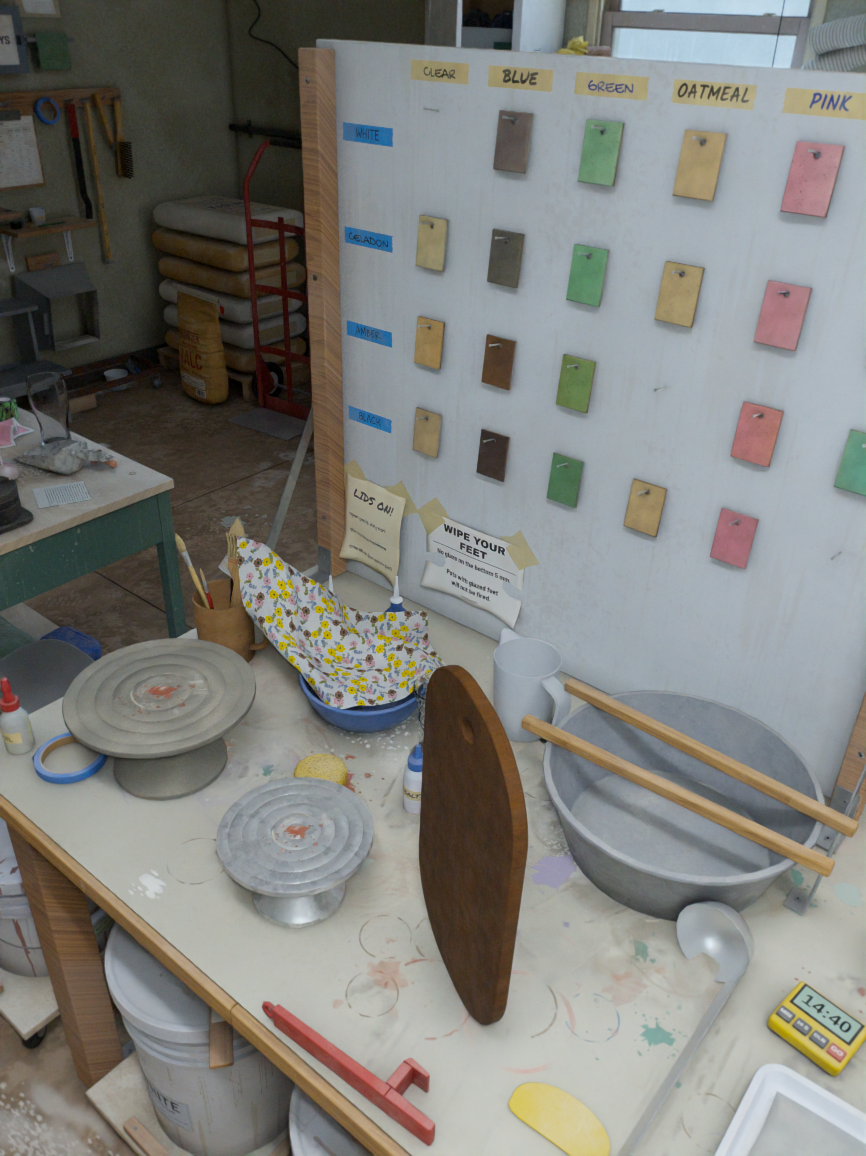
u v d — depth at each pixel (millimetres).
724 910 1041
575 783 1286
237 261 4399
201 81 4736
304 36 4461
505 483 1462
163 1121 1539
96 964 1583
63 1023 1658
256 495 3805
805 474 1153
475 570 1573
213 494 3802
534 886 1165
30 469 2090
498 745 800
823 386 1098
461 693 858
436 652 1580
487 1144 900
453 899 989
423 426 1513
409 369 1498
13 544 1826
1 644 2590
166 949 1074
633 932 1112
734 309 1130
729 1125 922
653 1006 1030
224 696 1267
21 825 1231
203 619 1476
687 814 1274
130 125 4529
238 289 4457
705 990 1048
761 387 1145
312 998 1026
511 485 1456
